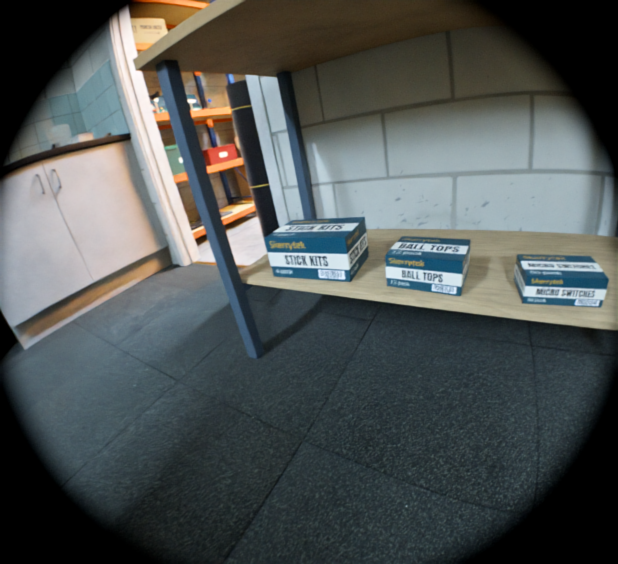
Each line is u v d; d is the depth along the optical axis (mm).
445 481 512
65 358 1155
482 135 800
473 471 514
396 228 1083
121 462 663
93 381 982
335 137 1035
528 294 495
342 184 1110
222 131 2953
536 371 685
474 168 854
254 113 1135
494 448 544
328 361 882
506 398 641
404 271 617
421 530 444
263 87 1075
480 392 675
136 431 752
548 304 486
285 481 576
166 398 856
